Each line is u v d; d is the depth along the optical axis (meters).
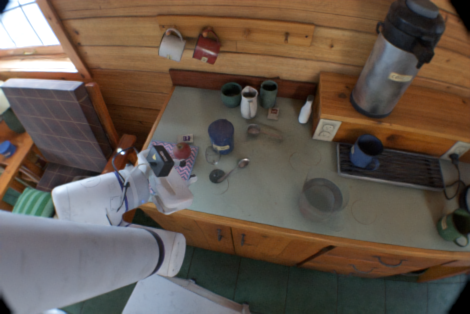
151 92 1.153
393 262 0.839
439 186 0.712
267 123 0.914
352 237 0.674
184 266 1.478
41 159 1.714
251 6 0.704
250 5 0.702
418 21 0.452
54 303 0.191
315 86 0.895
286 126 0.901
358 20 0.664
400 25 0.485
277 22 0.714
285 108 0.950
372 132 0.768
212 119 0.938
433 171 0.743
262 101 0.929
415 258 0.741
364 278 1.377
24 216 0.193
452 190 0.725
